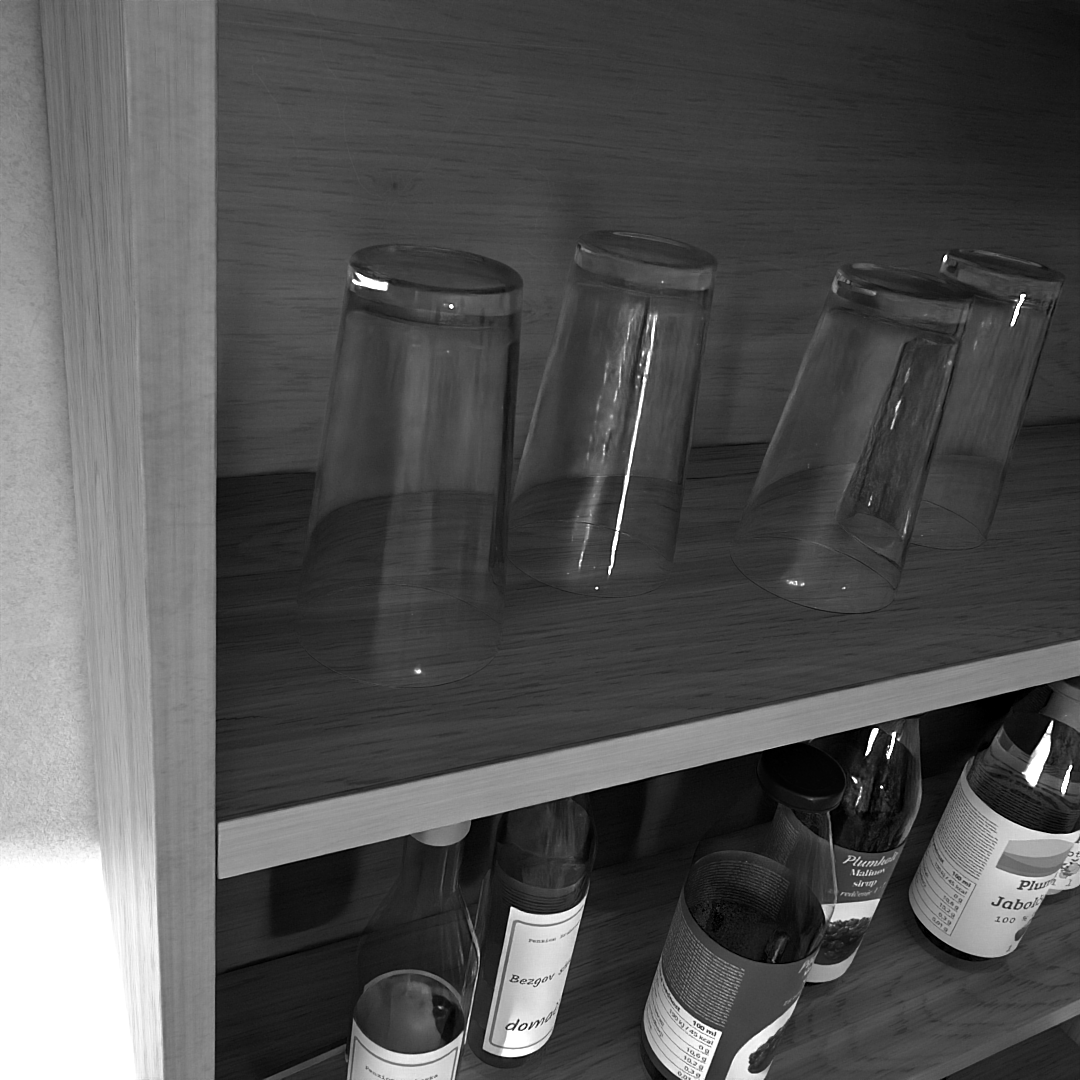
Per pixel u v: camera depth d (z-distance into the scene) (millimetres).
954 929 780
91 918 638
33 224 434
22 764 562
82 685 554
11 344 453
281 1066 637
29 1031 662
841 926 709
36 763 565
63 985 655
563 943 603
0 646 522
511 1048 639
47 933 628
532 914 582
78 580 523
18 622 520
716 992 603
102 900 635
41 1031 667
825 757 579
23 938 622
